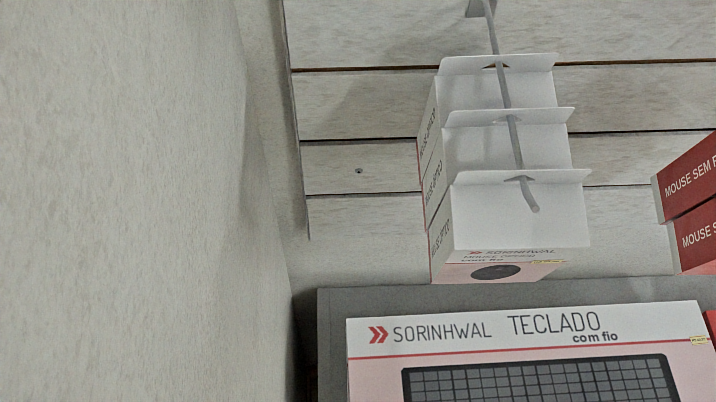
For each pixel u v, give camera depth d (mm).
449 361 799
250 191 566
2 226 149
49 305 172
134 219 245
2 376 147
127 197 238
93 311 202
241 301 497
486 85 468
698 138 660
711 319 871
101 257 210
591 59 555
